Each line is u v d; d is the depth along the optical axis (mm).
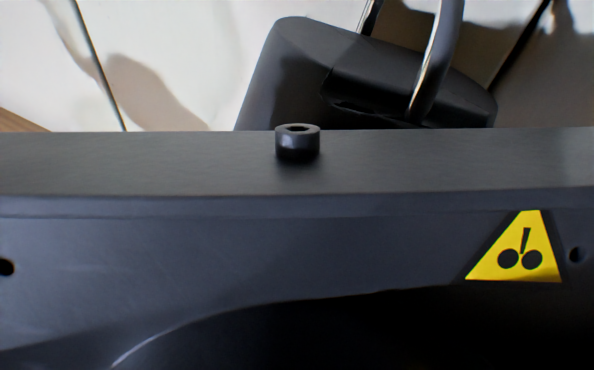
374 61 103
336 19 144
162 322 53
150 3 172
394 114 92
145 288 52
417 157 52
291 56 93
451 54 85
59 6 198
